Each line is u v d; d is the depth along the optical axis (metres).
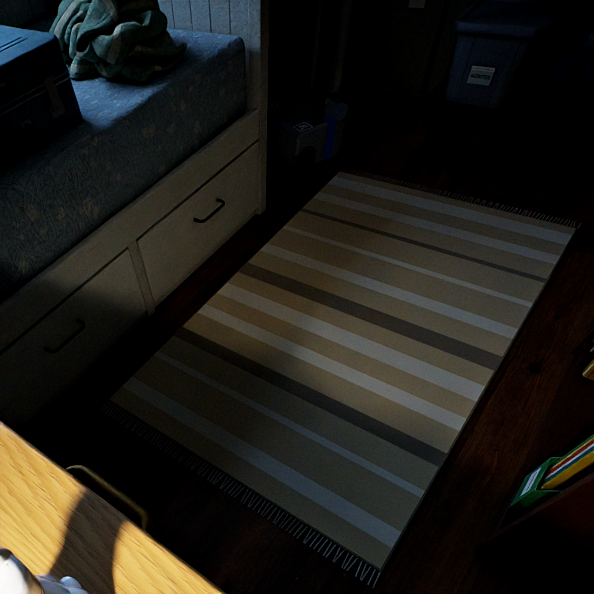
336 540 0.953
